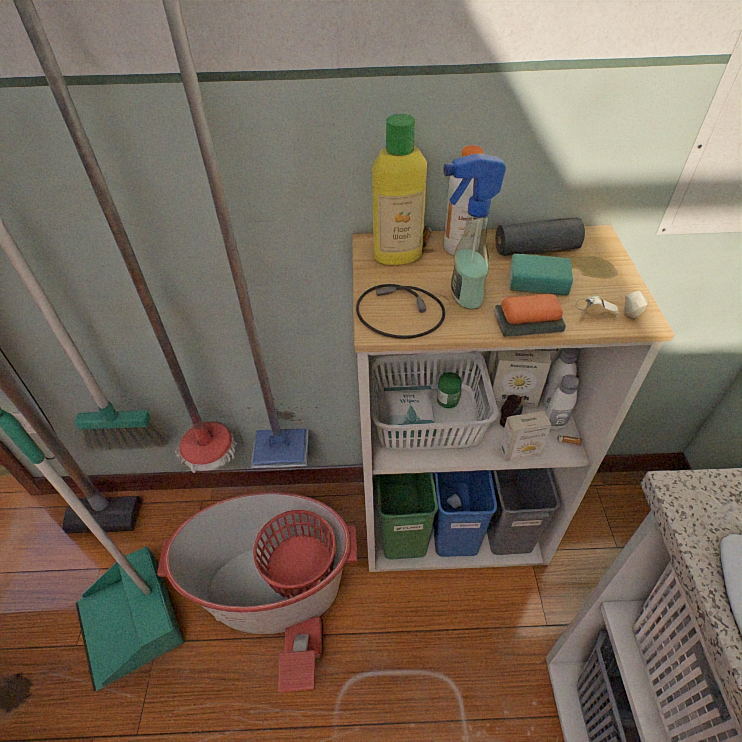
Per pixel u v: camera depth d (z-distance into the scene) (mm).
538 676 1358
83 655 1407
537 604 1473
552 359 1257
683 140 966
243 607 1224
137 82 866
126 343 1276
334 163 974
